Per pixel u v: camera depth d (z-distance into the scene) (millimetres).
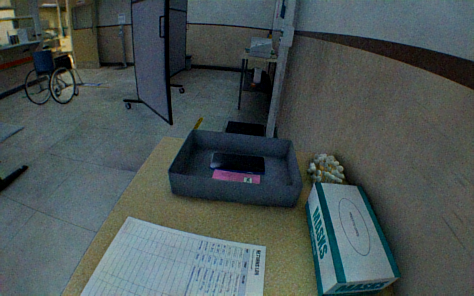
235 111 2699
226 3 3953
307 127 1039
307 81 1112
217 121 2388
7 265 592
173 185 422
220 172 506
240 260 326
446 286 181
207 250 334
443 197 230
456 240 190
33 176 1169
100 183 1295
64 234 880
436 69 260
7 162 1201
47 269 678
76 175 1304
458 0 193
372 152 450
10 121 1780
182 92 3108
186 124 2241
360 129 519
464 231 181
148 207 396
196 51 4557
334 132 695
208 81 3833
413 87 320
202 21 4173
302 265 327
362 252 274
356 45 556
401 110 355
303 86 1194
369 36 479
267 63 4691
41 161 1333
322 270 288
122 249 299
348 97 605
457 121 219
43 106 2262
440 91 253
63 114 2119
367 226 320
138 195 418
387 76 405
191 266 302
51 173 1251
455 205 206
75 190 1180
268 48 2410
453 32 215
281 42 1434
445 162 237
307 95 1091
